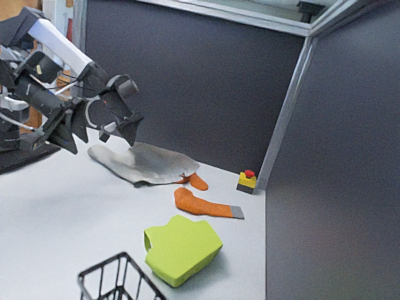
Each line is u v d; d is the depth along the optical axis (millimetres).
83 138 702
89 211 715
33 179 793
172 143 1204
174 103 1142
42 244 578
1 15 1553
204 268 619
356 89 414
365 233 270
